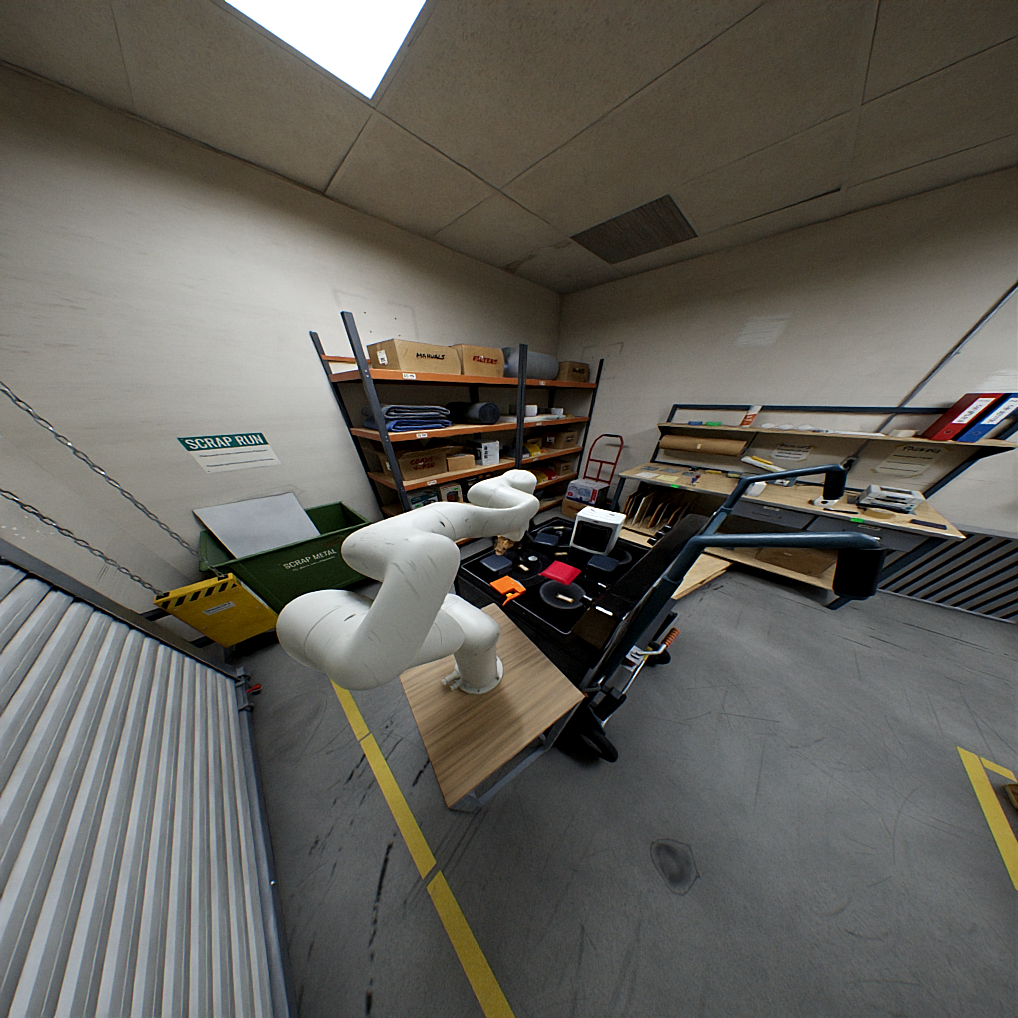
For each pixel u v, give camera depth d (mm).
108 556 1173
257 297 1330
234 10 683
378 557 249
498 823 905
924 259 1368
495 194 1300
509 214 1446
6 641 599
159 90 861
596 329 2534
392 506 2372
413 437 1663
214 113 931
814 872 811
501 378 1893
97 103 896
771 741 1119
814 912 748
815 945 703
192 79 832
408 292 1739
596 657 636
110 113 918
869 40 740
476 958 687
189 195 1084
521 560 1088
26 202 899
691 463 2542
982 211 1230
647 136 1015
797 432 1788
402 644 233
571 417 2870
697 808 937
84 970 419
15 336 993
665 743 1113
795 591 1983
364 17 701
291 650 280
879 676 1379
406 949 698
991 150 1077
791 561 1925
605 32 726
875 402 1678
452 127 981
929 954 691
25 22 705
